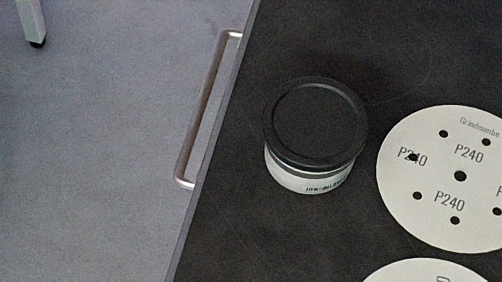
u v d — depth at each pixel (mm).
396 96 944
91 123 2029
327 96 868
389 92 946
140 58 2110
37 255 1886
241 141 914
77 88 2069
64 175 1970
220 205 882
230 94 947
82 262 1882
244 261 857
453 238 873
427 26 985
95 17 2158
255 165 903
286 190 892
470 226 879
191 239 866
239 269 853
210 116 2046
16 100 2050
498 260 865
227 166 901
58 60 2101
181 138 2019
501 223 881
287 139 846
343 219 880
